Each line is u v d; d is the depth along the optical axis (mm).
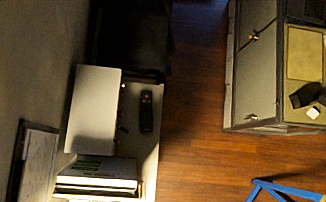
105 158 1058
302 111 1492
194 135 2335
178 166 2275
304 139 2436
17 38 524
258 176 2334
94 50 1205
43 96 712
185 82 2410
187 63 2443
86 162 967
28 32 573
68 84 968
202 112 2379
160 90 1180
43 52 678
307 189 2360
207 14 2548
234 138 2369
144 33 1168
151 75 1396
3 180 526
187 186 2255
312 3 1596
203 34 2509
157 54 1195
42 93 702
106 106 951
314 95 1508
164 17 1256
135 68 1284
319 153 2429
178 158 2286
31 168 646
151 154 1128
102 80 966
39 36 639
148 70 1287
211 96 2413
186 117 2355
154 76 1410
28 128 617
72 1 910
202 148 2323
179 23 2502
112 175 837
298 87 1514
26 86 593
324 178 2394
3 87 488
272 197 2316
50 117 794
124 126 1136
